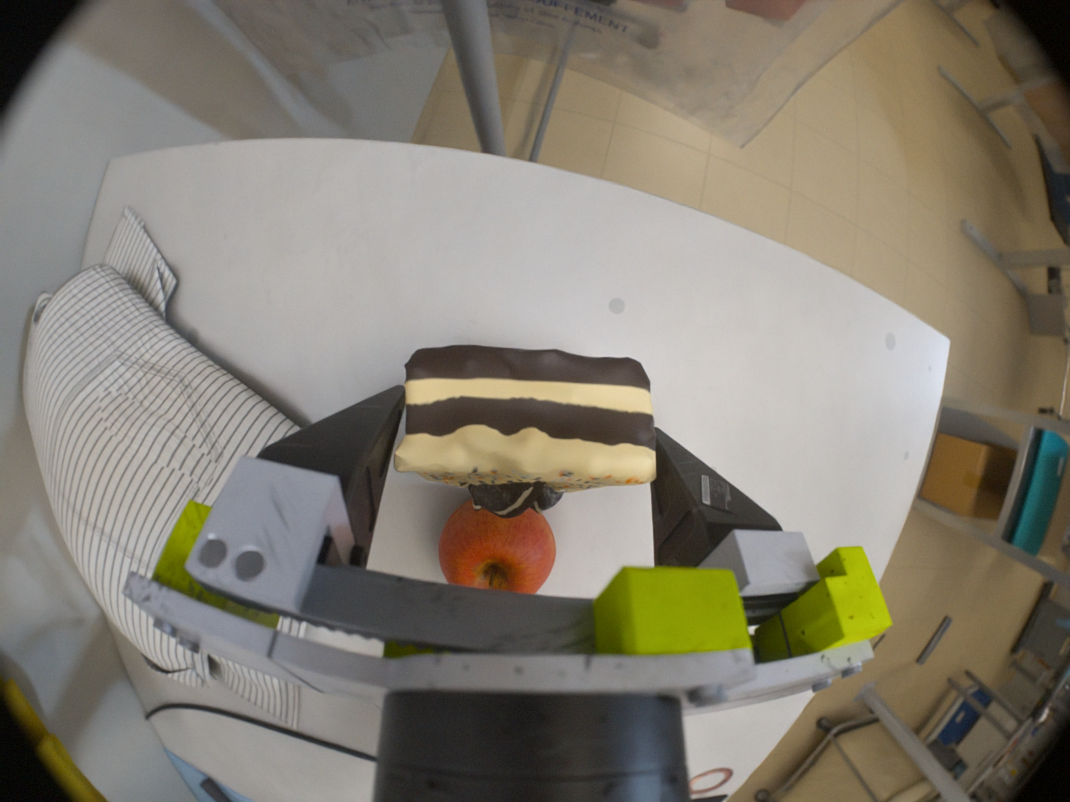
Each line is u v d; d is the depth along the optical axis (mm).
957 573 1340
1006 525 675
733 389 242
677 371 240
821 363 241
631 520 252
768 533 86
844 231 1092
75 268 205
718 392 242
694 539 101
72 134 133
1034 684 1195
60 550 209
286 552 59
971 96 924
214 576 51
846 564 76
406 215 222
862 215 1083
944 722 1321
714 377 241
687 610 58
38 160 106
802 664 64
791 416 246
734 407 244
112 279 175
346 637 262
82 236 202
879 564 268
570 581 257
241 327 228
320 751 286
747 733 292
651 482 135
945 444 1031
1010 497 679
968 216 1076
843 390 244
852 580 73
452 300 230
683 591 60
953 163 1037
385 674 53
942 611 1375
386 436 112
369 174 217
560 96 1020
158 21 149
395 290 228
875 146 1040
